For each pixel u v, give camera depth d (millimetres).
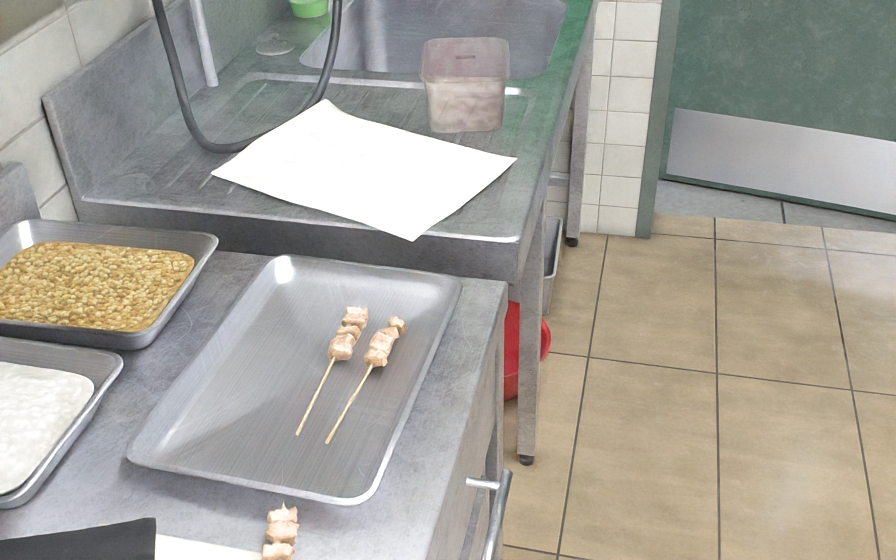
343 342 893
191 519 748
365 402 847
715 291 2408
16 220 1074
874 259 2493
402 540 720
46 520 754
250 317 958
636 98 2389
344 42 1777
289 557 698
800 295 2376
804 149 2634
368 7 1857
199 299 1000
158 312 932
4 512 763
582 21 1647
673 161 2841
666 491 1862
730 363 2172
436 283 975
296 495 732
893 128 2486
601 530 1789
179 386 850
